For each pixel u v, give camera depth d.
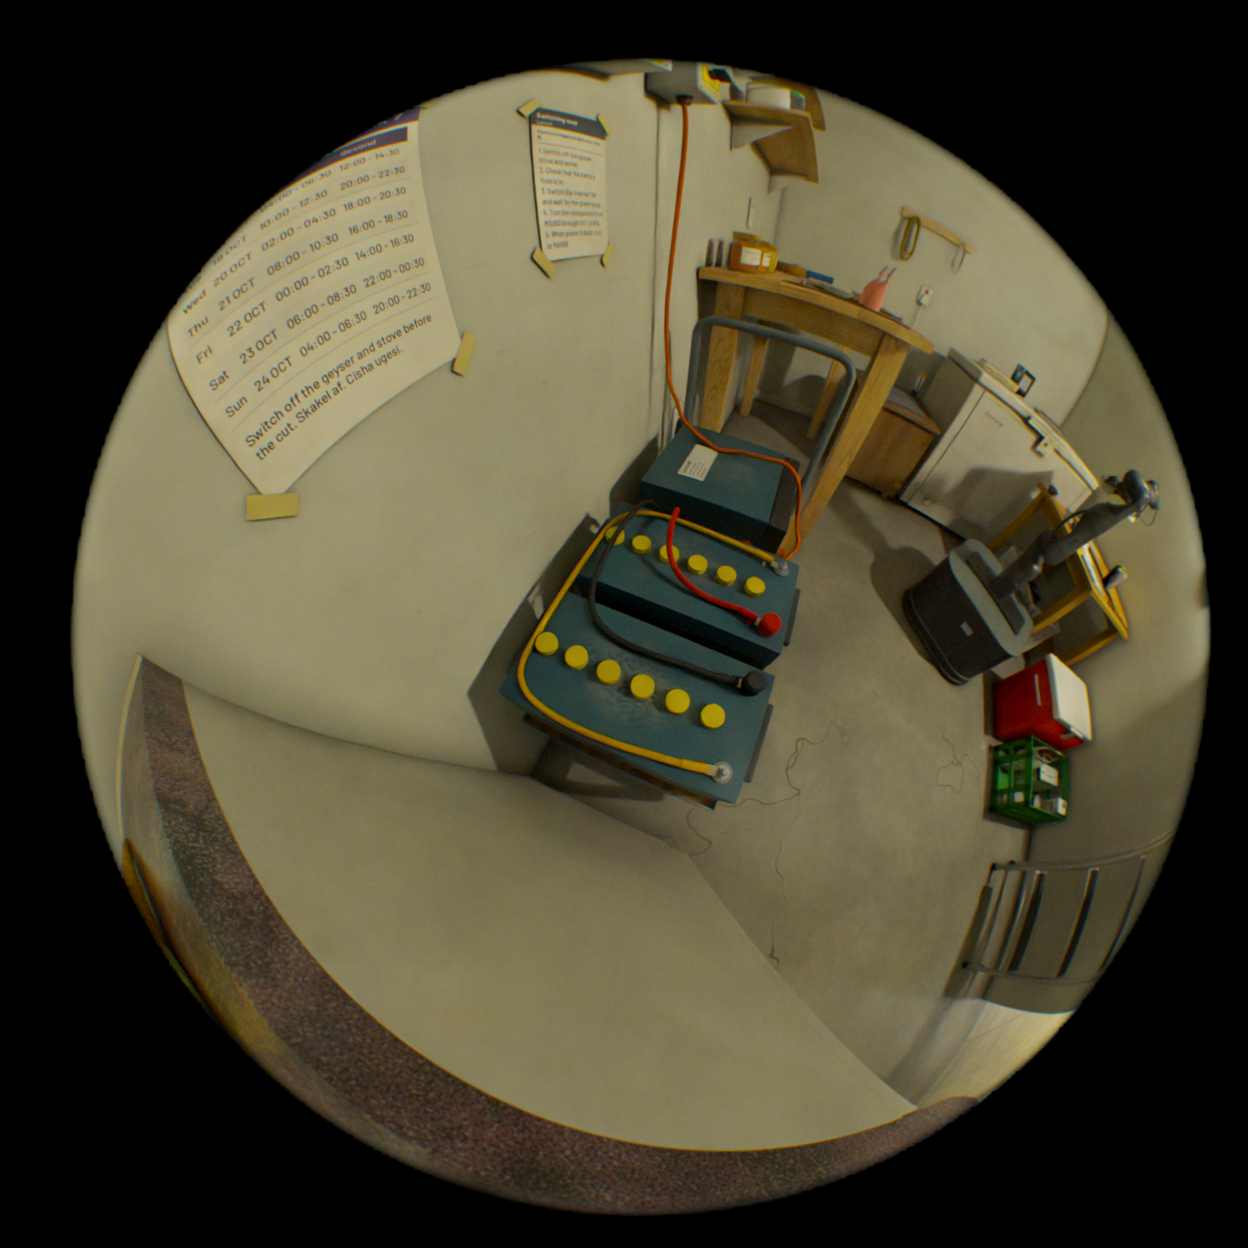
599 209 0.196
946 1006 0.384
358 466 0.177
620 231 0.251
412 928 0.092
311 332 0.086
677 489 0.576
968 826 0.710
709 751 0.365
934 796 0.776
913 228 0.445
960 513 1.189
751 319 1.197
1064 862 0.347
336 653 0.216
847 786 0.816
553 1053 0.059
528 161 0.090
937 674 0.970
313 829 0.104
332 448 0.150
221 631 0.109
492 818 0.316
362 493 0.191
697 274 0.498
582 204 0.175
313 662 0.194
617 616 0.443
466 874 0.170
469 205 0.101
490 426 0.287
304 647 0.183
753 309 0.565
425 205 0.075
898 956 0.548
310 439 0.129
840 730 0.893
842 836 0.752
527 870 0.231
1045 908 0.357
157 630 0.057
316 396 0.117
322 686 0.208
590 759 0.862
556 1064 0.054
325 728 0.218
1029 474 0.774
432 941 0.092
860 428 0.689
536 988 0.095
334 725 0.228
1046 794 0.644
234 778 0.078
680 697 0.382
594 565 0.481
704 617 0.444
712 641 0.476
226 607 0.110
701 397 0.981
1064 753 0.621
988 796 0.745
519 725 0.660
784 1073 0.060
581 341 0.337
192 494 0.064
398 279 0.112
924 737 0.868
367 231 0.061
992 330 0.631
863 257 0.761
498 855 0.230
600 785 0.832
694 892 0.373
